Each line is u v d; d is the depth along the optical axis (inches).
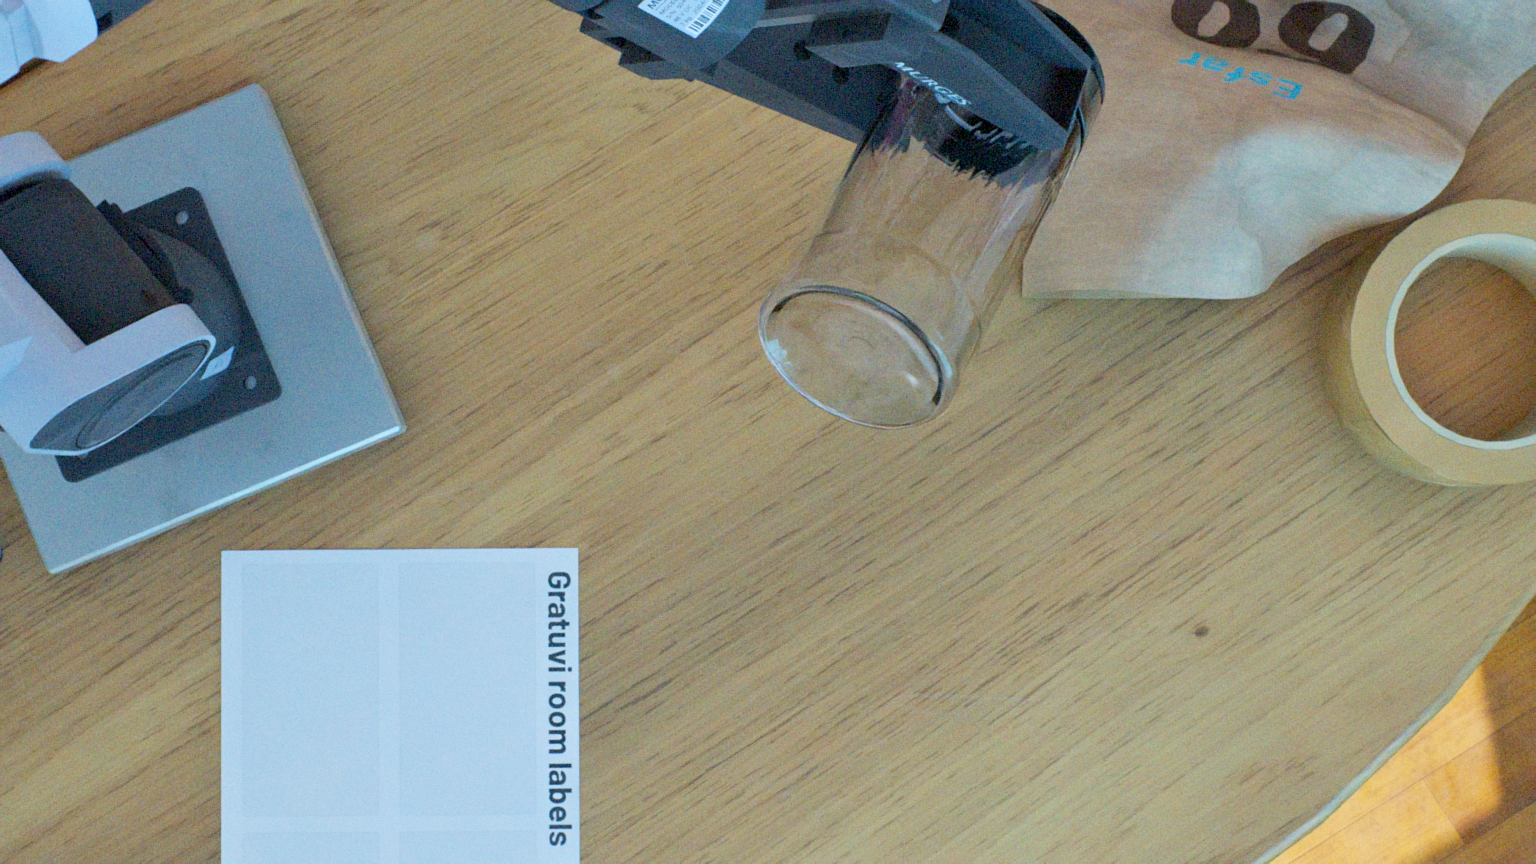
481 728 35.01
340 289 34.59
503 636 35.05
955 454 35.15
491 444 35.18
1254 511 35.11
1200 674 35.02
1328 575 35.07
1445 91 35.26
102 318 28.67
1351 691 35.00
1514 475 33.22
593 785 34.99
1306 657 35.02
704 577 35.10
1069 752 34.99
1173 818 34.95
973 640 35.05
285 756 35.00
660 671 35.05
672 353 35.22
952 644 35.05
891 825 34.96
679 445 35.17
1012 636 35.05
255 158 34.66
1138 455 35.14
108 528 34.47
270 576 35.10
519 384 35.22
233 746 35.01
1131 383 35.18
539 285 35.27
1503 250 34.06
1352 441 35.14
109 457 34.35
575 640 35.05
